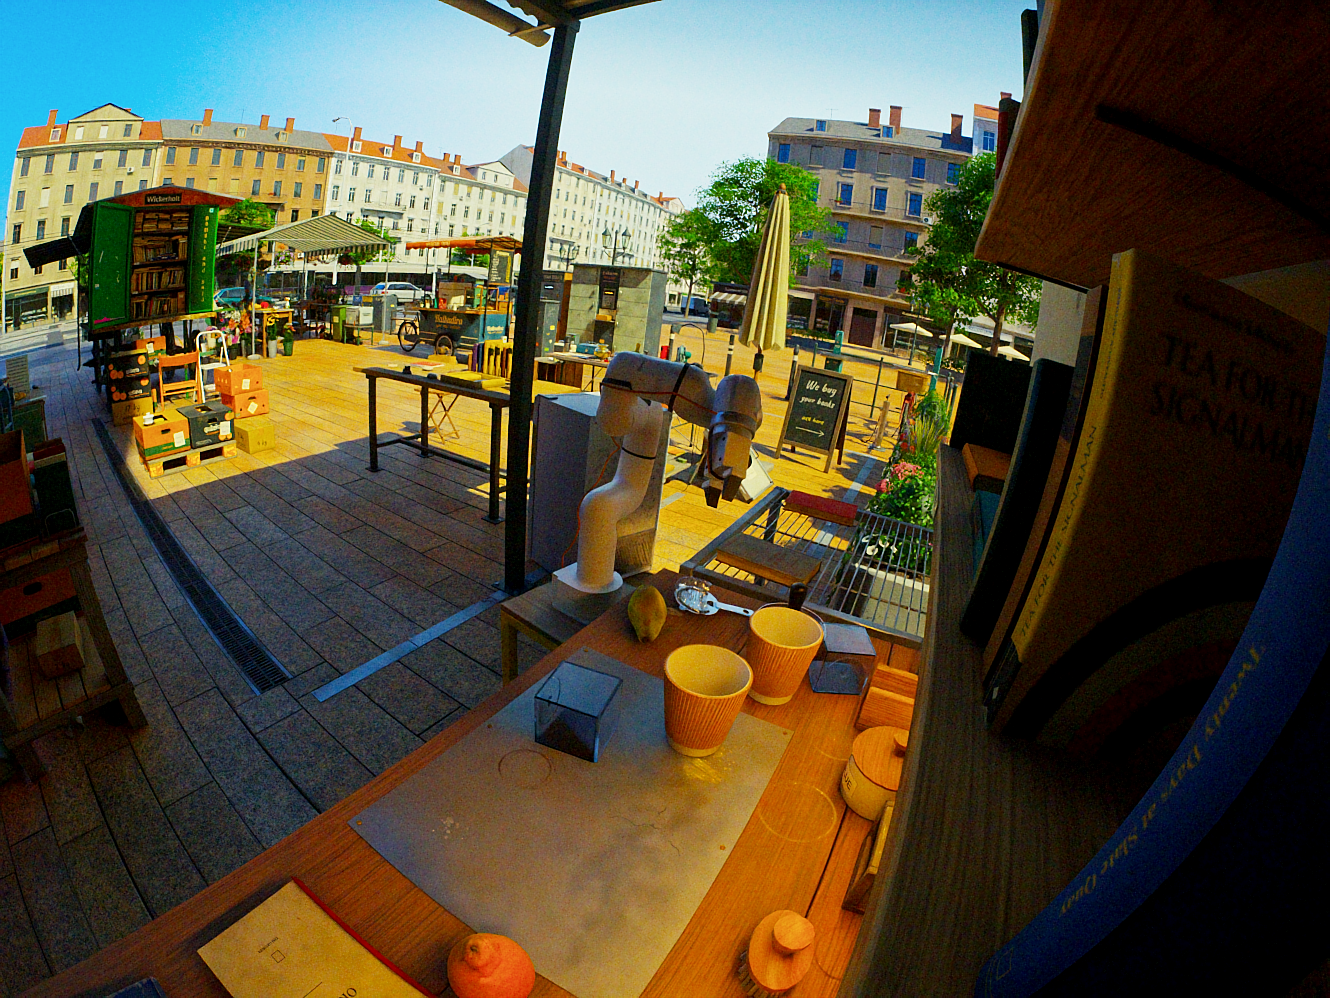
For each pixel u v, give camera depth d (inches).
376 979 10.61
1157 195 8.82
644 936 14.97
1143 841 2.31
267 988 8.68
